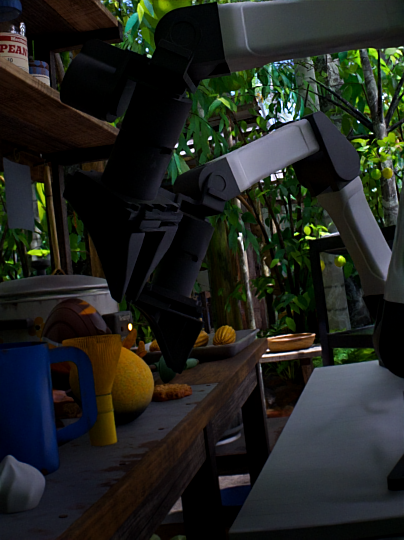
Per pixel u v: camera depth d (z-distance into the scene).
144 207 0.767
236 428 2.132
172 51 0.749
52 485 0.612
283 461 0.777
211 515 1.070
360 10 0.760
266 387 4.488
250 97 6.037
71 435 0.704
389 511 0.561
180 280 1.077
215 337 1.602
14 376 0.650
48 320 1.091
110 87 0.765
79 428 0.709
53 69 2.080
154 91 0.757
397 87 4.551
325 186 1.323
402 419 0.899
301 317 5.191
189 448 0.988
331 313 4.832
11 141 1.802
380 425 0.885
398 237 0.729
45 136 1.792
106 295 1.334
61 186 2.007
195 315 1.086
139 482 0.643
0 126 1.634
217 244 5.934
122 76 0.772
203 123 5.611
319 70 6.213
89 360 0.730
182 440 0.830
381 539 0.549
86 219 0.783
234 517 2.389
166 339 1.061
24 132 1.722
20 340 1.242
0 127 1.644
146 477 0.667
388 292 0.715
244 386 1.584
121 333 1.317
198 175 1.116
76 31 2.046
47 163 1.973
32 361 0.665
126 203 0.748
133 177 0.765
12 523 0.503
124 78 0.770
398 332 0.692
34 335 1.243
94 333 1.074
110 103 0.771
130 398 0.869
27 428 0.647
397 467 0.652
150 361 1.533
